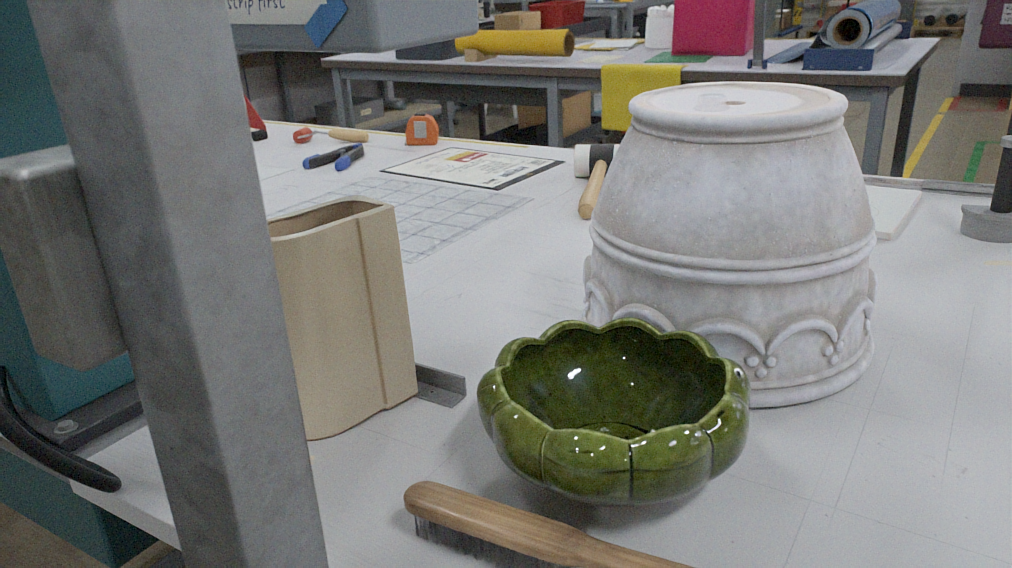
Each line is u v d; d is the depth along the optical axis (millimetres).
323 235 622
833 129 669
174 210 337
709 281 663
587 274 808
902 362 756
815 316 672
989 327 814
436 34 583
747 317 669
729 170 651
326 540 565
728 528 555
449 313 915
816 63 2447
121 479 648
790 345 678
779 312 668
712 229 656
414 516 554
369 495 610
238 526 401
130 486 639
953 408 680
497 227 1197
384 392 713
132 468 662
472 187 1415
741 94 766
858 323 716
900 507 567
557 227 1182
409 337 714
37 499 876
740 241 650
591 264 800
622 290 727
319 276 629
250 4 581
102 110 327
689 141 666
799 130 652
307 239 613
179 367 371
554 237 1141
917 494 579
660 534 552
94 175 350
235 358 380
